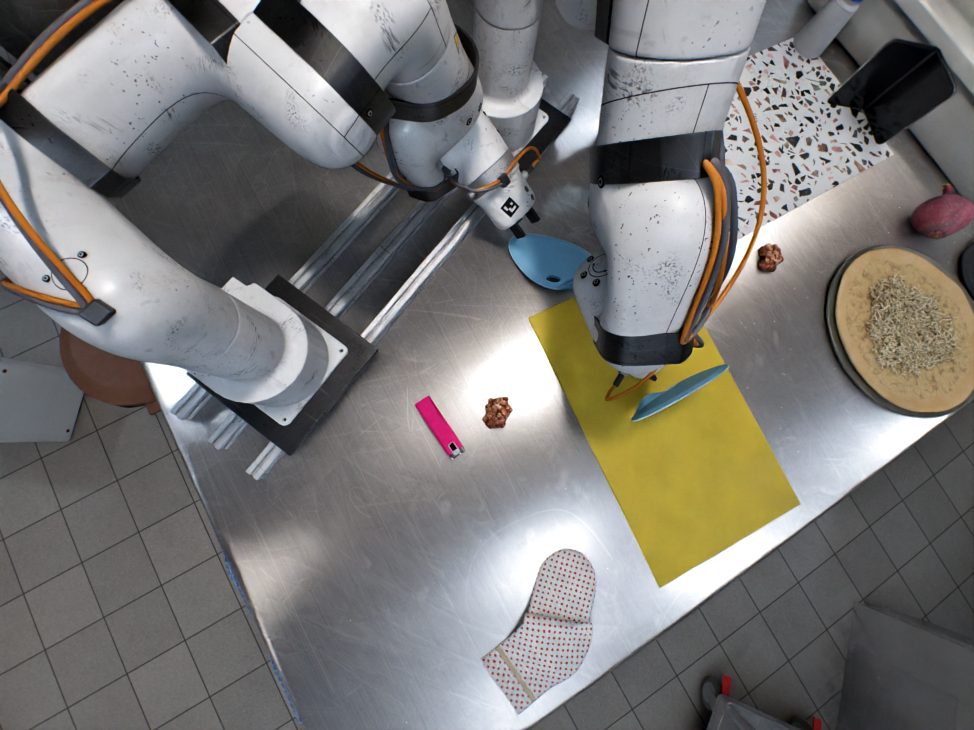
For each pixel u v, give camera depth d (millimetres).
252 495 495
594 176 272
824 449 573
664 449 550
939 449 1590
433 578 496
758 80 689
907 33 637
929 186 681
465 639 486
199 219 555
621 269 258
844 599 1444
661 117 216
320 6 235
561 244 587
